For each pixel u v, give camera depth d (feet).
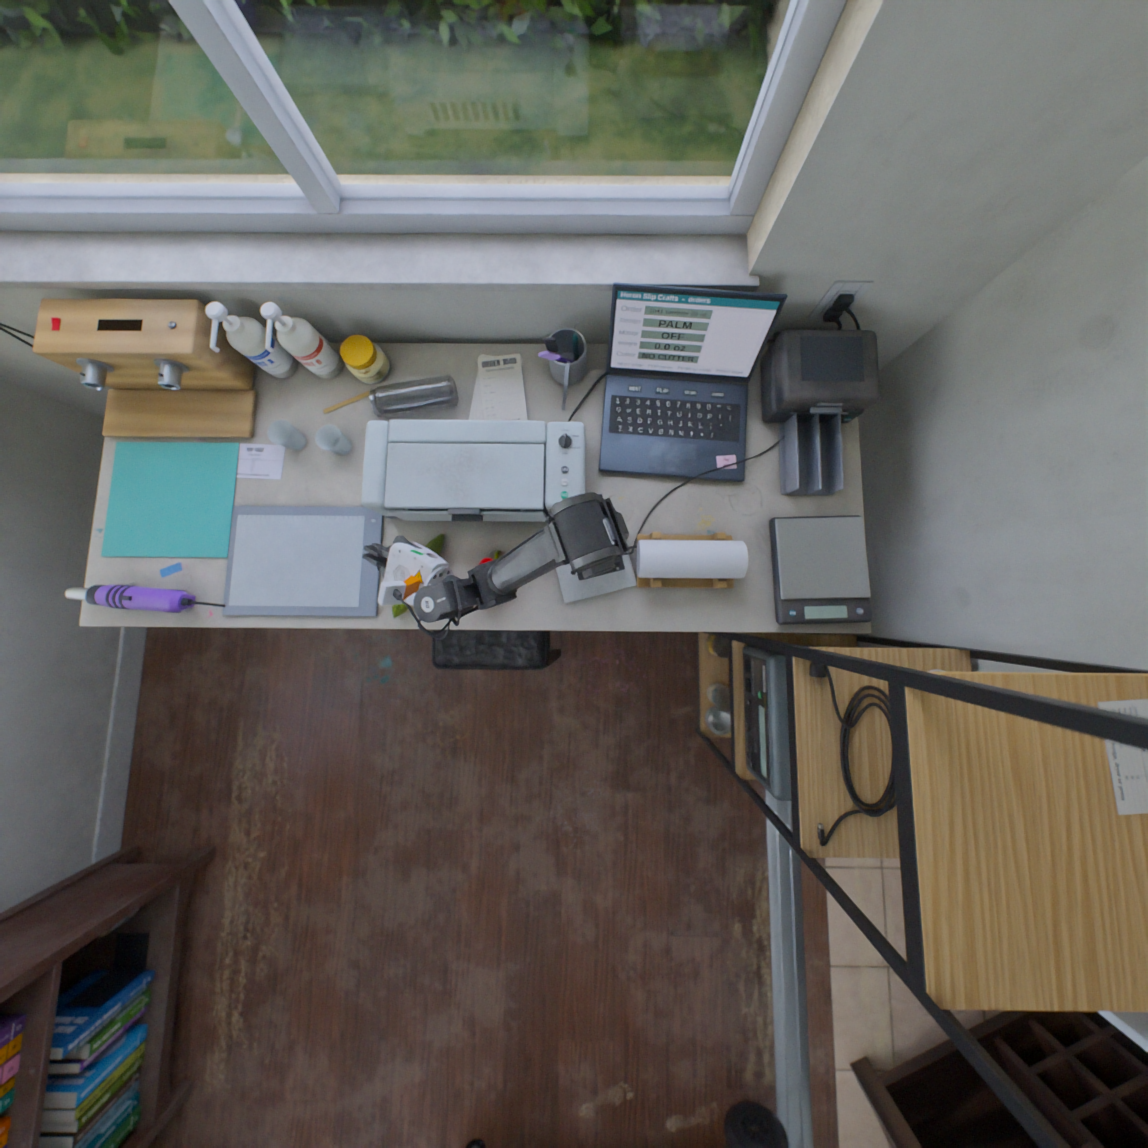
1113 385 2.212
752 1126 4.774
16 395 4.421
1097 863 1.816
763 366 3.372
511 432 2.973
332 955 5.262
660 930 5.277
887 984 5.200
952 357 3.196
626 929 5.280
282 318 2.993
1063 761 1.862
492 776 5.484
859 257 2.707
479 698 5.592
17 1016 3.720
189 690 5.619
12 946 3.866
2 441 4.319
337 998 5.209
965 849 1.825
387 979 5.230
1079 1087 4.429
